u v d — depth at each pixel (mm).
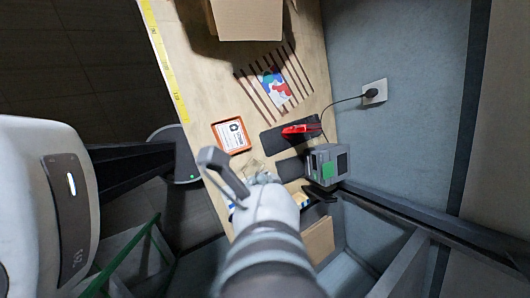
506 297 293
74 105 776
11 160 98
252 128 463
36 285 111
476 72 254
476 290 340
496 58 229
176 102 354
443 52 286
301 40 505
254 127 465
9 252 99
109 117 857
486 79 246
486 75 245
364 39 426
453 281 384
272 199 102
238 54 410
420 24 304
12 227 99
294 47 495
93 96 810
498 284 300
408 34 328
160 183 1041
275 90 482
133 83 892
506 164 252
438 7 271
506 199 262
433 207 387
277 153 516
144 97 929
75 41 741
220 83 398
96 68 799
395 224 515
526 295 265
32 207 107
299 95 532
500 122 245
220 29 288
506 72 224
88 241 157
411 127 384
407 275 330
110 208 915
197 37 355
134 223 991
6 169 96
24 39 653
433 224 363
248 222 88
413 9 306
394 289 291
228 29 295
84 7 737
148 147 564
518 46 207
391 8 341
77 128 794
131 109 905
